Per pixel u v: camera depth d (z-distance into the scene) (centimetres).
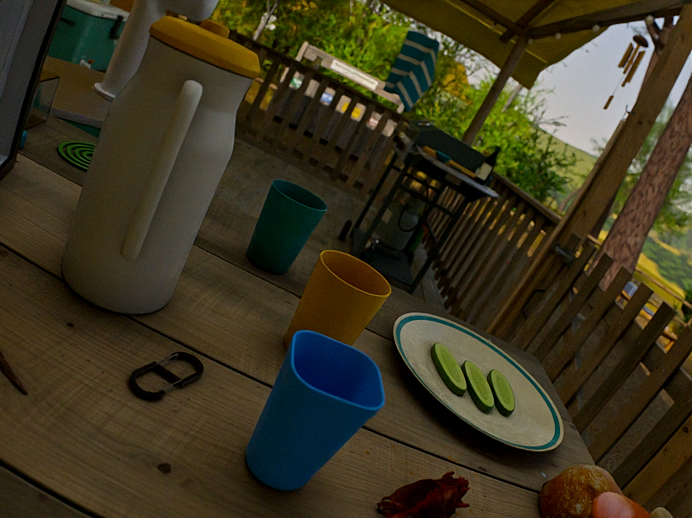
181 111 30.2
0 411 24.9
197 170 36.0
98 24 215.6
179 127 30.5
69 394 29.4
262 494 30.5
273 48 421.2
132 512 24.4
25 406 26.4
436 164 215.7
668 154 589.7
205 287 50.5
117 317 39.0
